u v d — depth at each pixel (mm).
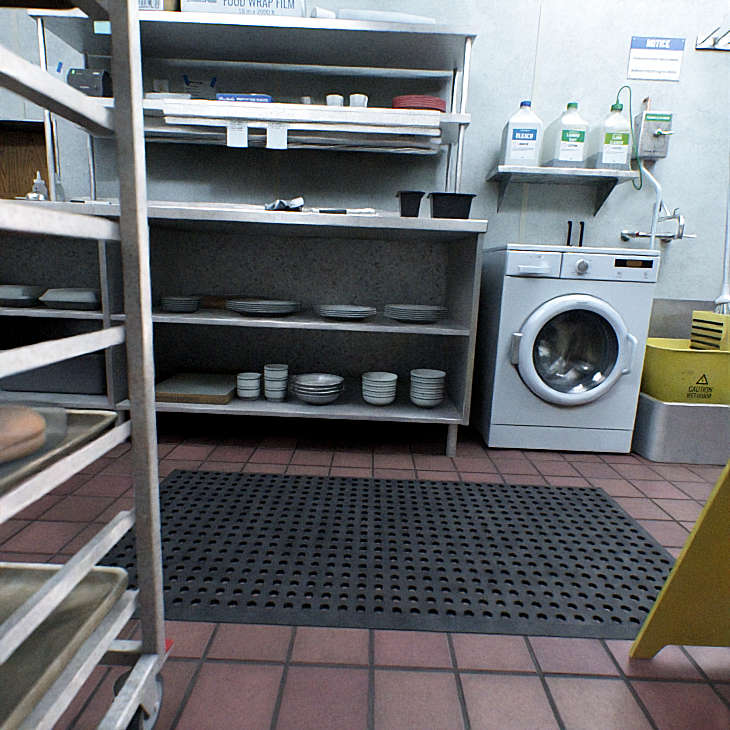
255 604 1076
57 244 2477
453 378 2183
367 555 1271
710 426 2011
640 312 1980
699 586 893
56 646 614
